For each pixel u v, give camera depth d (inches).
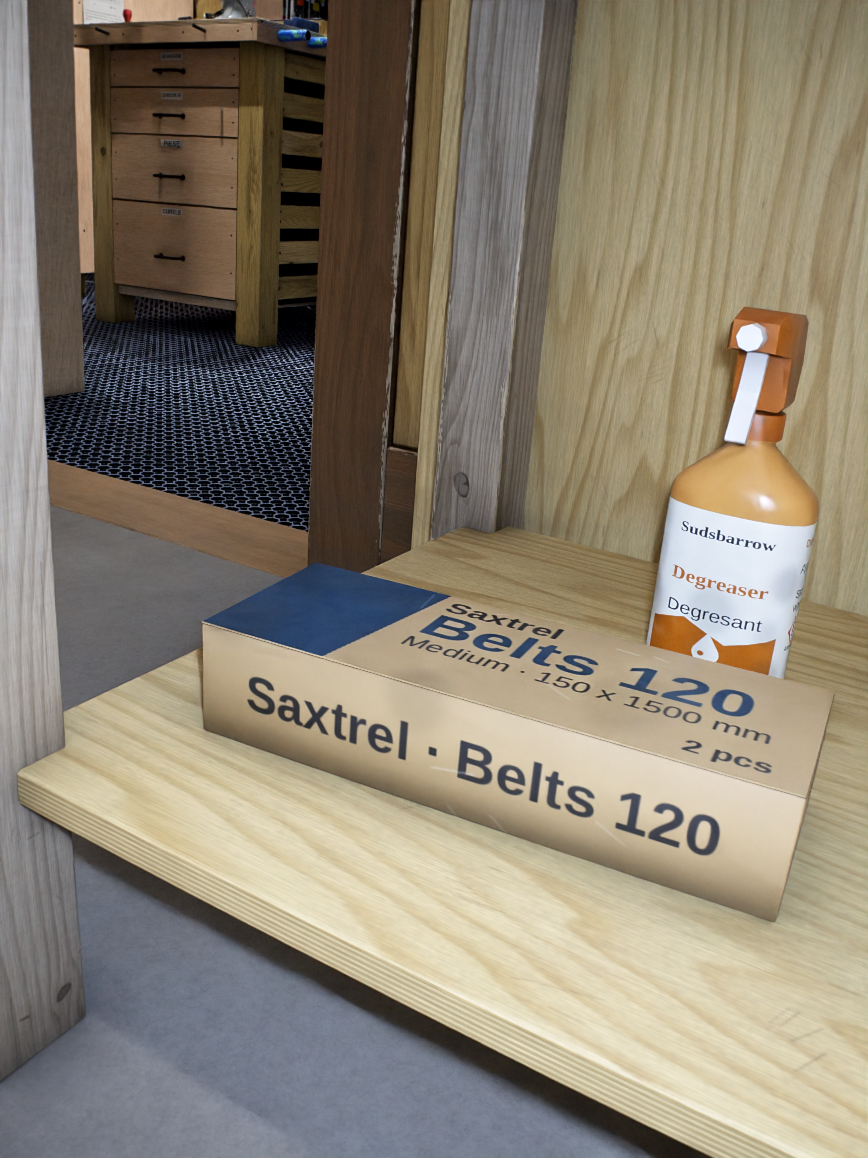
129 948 27.81
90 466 71.77
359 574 26.12
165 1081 23.74
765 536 24.29
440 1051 25.28
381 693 21.09
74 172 87.98
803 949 18.03
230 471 73.18
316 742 22.26
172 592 51.54
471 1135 23.00
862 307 34.18
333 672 21.49
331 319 46.82
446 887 19.01
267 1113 23.14
